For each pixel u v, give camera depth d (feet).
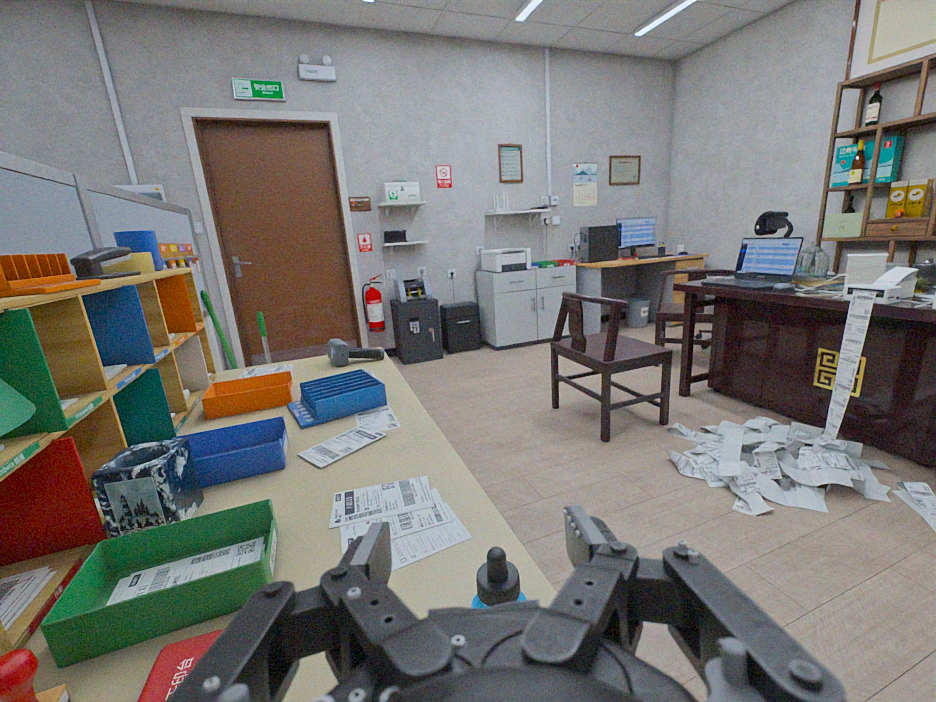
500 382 10.400
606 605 0.333
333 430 2.579
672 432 7.354
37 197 2.689
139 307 2.336
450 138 12.589
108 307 2.285
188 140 10.265
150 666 1.170
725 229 14.101
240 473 2.088
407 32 11.538
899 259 10.044
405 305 11.987
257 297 11.867
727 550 4.662
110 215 3.660
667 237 16.428
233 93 10.424
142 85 9.764
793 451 6.075
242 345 11.684
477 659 0.308
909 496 5.313
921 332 5.666
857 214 9.903
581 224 14.894
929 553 4.440
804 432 6.839
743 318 8.025
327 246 12.255
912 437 5.926
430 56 11.899
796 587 4.143
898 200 9.432
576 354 7.522
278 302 12.095
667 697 0.265
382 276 12.727
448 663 0.274
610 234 13.935
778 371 7.554
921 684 3.231
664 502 5.532
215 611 1.303
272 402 3.003
